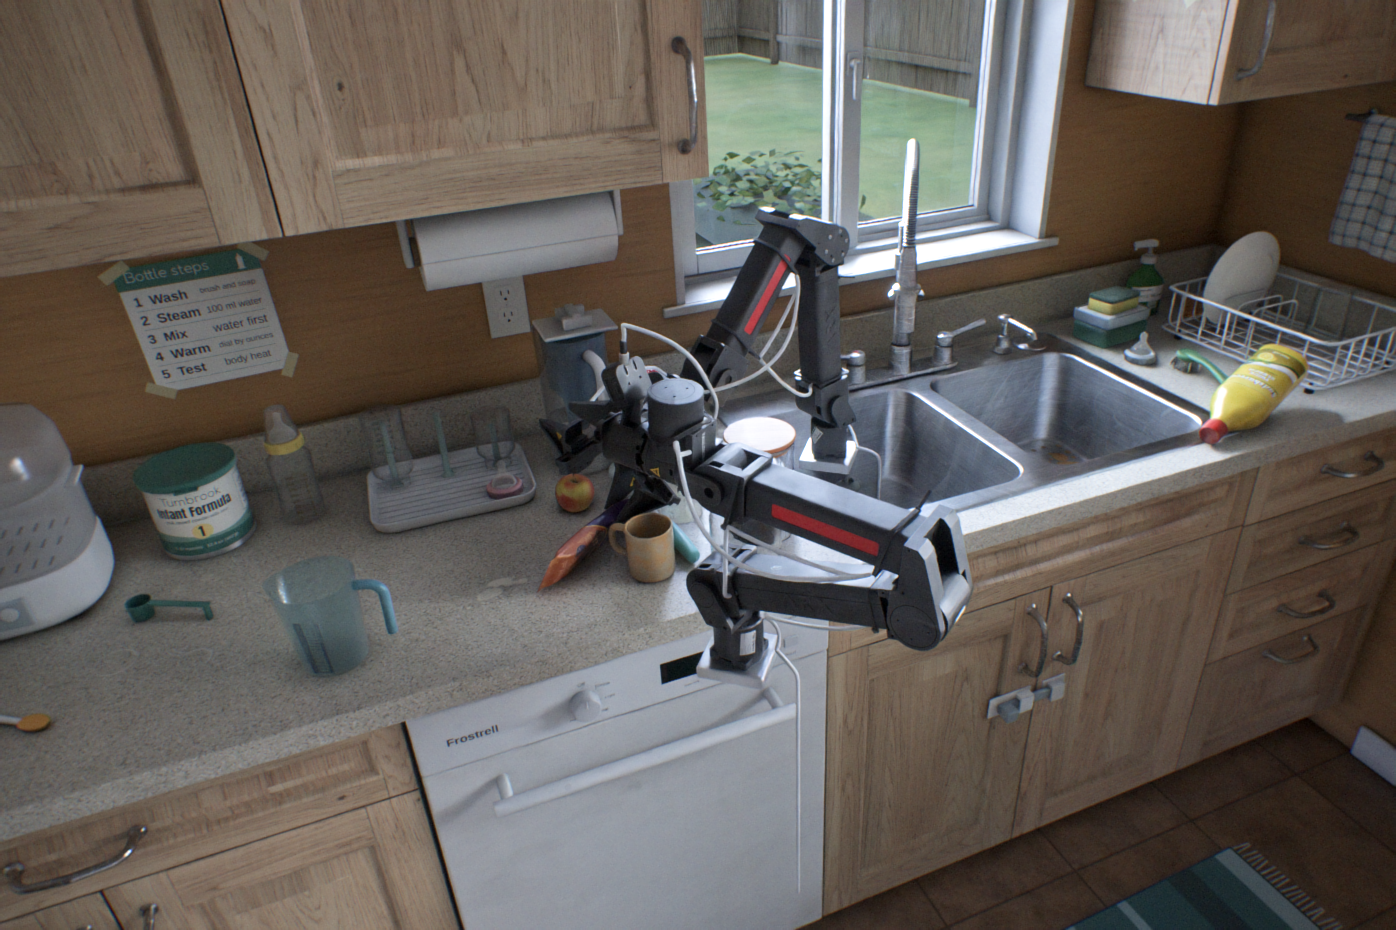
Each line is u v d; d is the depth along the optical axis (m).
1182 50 1.631
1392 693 2.012
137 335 1.423
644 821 1.421
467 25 1.120
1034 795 1.820
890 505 0.939
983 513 1.415
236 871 1.194
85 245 1.073
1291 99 1.928
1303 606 1.898
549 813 1.339
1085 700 1.742
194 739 1.085
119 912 1.155
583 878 1.427
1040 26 1.843
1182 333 1.928
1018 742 1.719
